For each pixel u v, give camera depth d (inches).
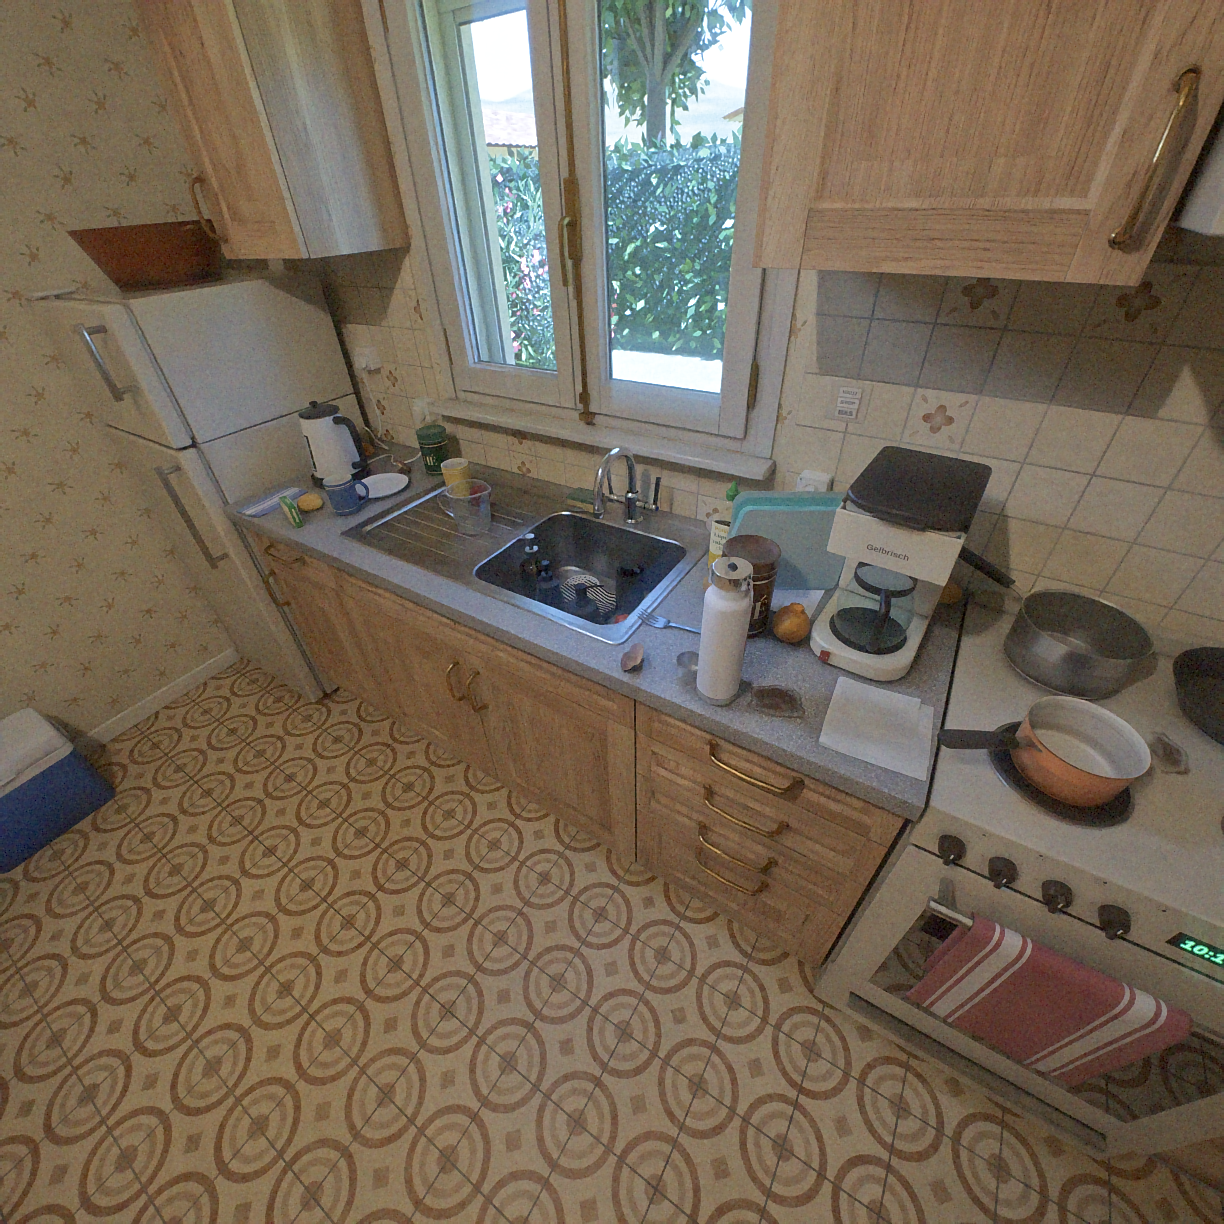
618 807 52.86
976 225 24.07
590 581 59.38
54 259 60.73
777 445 48.01
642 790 48.53
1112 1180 41.21
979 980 31.90
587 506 58.00
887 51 22.53
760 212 28.31
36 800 65.02
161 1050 50.33
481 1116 46.24
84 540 71.47
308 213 48.02
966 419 38.98
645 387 51.96
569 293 49.98
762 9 32.41
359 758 77.19
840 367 41.63
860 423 42.99
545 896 61.17
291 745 79.40
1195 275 29.12
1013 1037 33.23
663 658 40.10
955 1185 41.64
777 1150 43.87
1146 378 32.55
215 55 41.78
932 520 29.64
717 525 45.21
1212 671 36.35
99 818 70.48
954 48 21.44
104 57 58.55
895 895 35.89
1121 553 38.17
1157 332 31.19
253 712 84.82
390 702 71.87
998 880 28.99
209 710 85.44
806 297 40.50
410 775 74.66
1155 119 19.60
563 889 61.73
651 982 54.05
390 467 70.40
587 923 58.73
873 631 34.67
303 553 61.31
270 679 90.64
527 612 45.03
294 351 65.23
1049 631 40.56
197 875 64.08
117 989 54.49
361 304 65.98
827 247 27.59
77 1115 46.44
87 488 70.05
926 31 21.59
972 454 39.98
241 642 87.96
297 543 56.33
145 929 59.22
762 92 34.68
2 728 65.86
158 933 58.87
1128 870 26.86
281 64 42.62
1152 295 30.48
